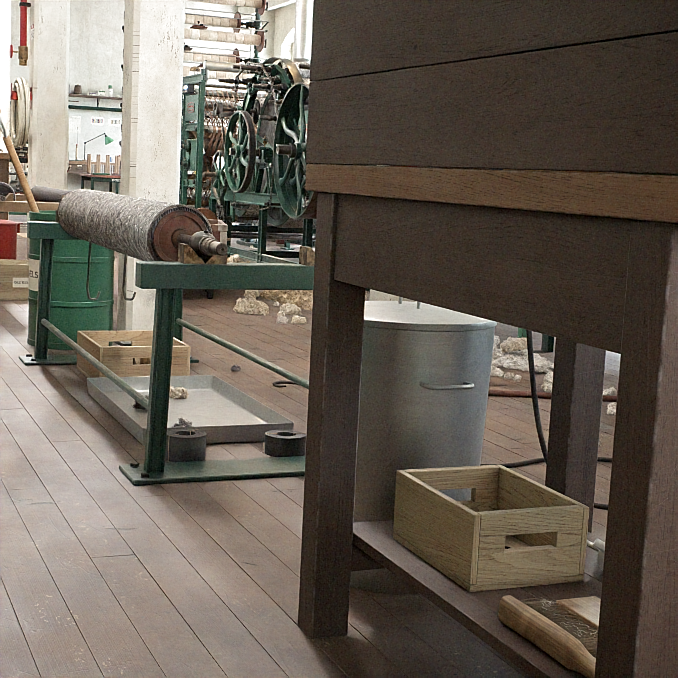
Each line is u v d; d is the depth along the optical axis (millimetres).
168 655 2148
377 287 1990
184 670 2088
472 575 1958
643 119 1305
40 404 4287
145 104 5581
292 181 8425
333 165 2111
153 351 3325
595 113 1387
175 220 3532
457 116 1691
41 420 4026
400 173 1863
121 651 2155
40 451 3599
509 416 4489
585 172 1414
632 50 1322
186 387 4673
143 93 5570
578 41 1417
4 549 2684
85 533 2827
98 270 5563
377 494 2492
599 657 1405
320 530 2225
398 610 2426
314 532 2231
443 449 2484
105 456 3578
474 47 1645
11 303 7208
